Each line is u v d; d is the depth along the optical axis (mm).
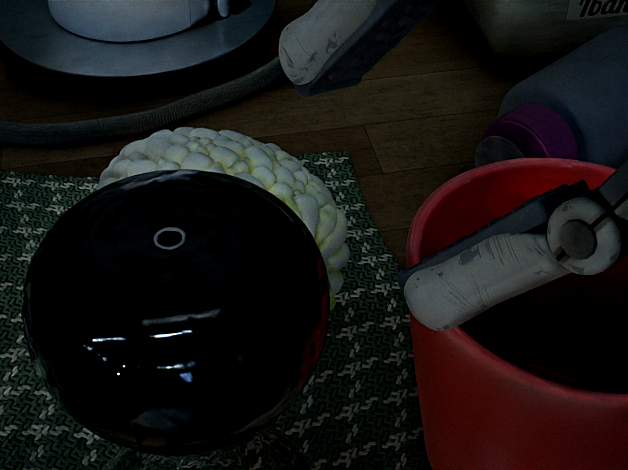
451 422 300
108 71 511
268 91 530
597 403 254
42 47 529
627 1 517
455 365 277
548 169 331
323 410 369
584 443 270
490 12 523
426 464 350
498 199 334
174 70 513
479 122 510
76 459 351
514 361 377
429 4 165
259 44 553
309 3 603
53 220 449
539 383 257
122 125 492
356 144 495
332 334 398
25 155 487
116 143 495
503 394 267
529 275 153
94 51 526
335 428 363
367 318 404
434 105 522
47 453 352
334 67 173
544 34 521
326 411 368
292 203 343
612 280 345
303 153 489
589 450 273
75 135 488
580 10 515
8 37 536
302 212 346
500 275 157
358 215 452
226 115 513
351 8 163
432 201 313
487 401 275
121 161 377
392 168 481
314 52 172
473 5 548
